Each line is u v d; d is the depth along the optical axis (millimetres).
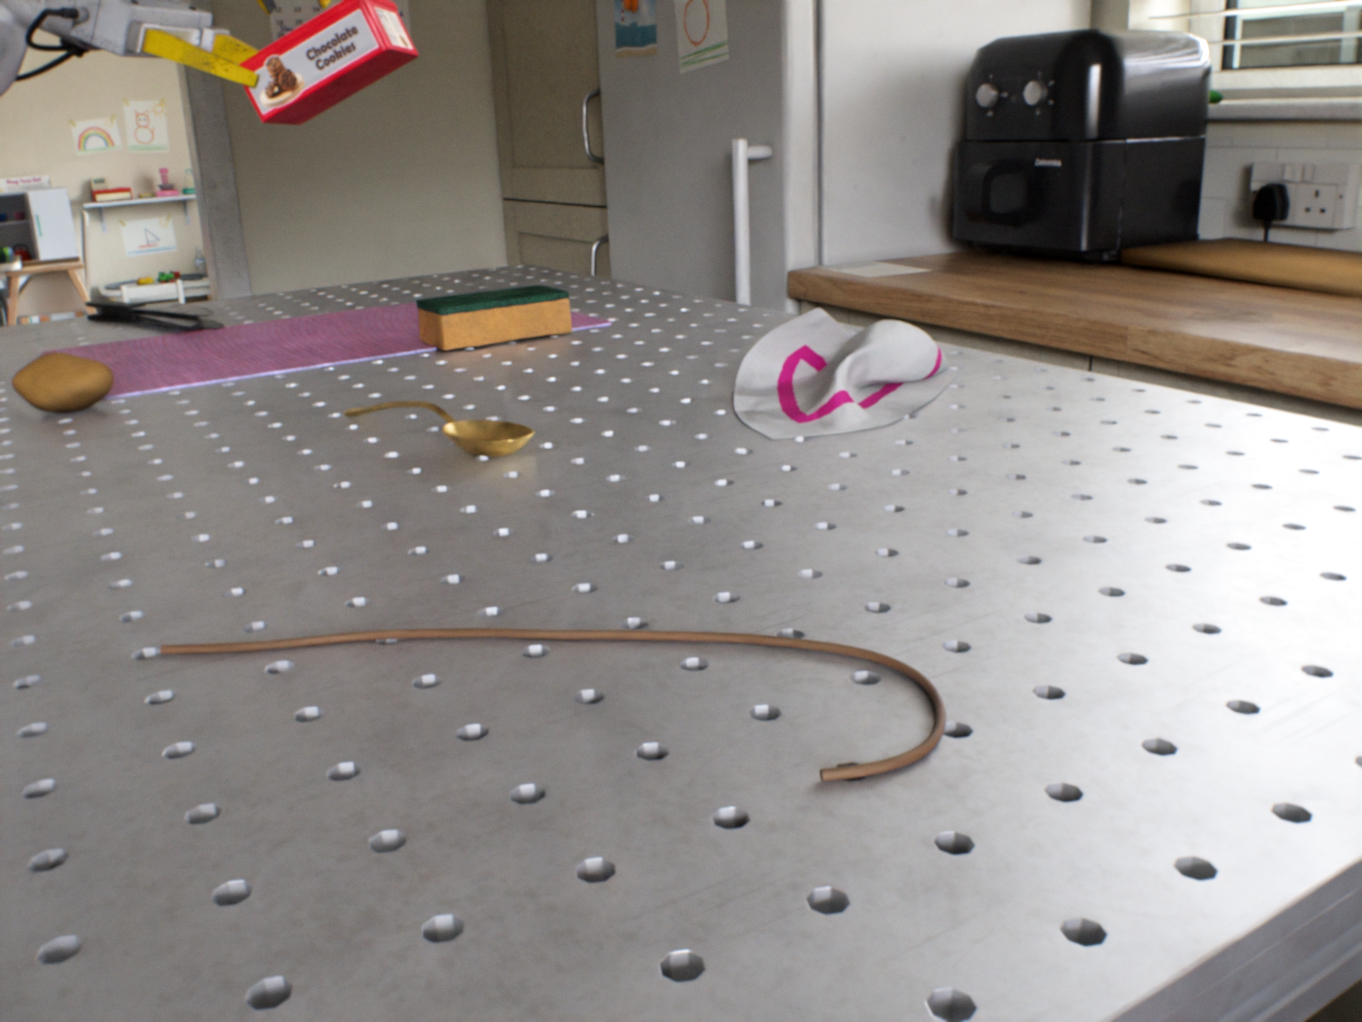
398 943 322
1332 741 398
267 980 310
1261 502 641
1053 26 1751
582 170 2237
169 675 493
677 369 1056
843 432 818
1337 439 754
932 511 651
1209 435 775
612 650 498
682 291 1919
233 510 713
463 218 2619
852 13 1572
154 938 327
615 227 2090
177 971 313
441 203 2585
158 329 1457
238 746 432
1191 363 1070
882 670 468
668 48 1803
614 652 496
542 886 344
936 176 1720
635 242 2033
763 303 1711
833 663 477
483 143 2593
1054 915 320
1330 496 646
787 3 1522
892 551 598
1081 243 1494
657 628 518
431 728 439
